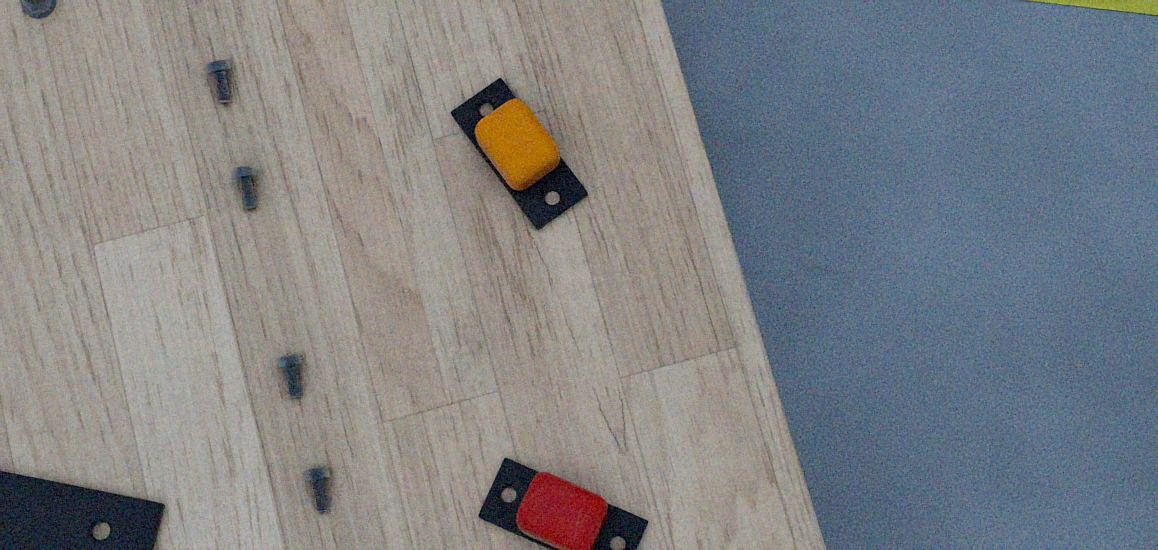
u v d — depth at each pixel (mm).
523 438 811
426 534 803
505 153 818
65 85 853
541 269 828
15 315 830
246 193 834
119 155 845
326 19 857
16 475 810
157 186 841
